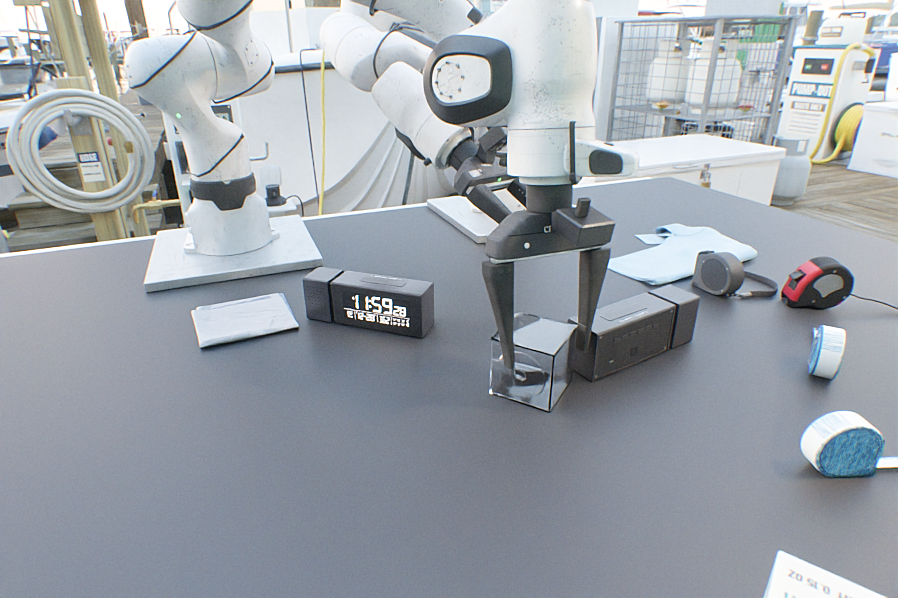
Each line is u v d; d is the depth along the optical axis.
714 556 0.453
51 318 0.871
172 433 0.607
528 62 0.523
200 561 0.457
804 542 0.464
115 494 0.527
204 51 0.940
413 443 0.585
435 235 1.202
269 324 0.827
